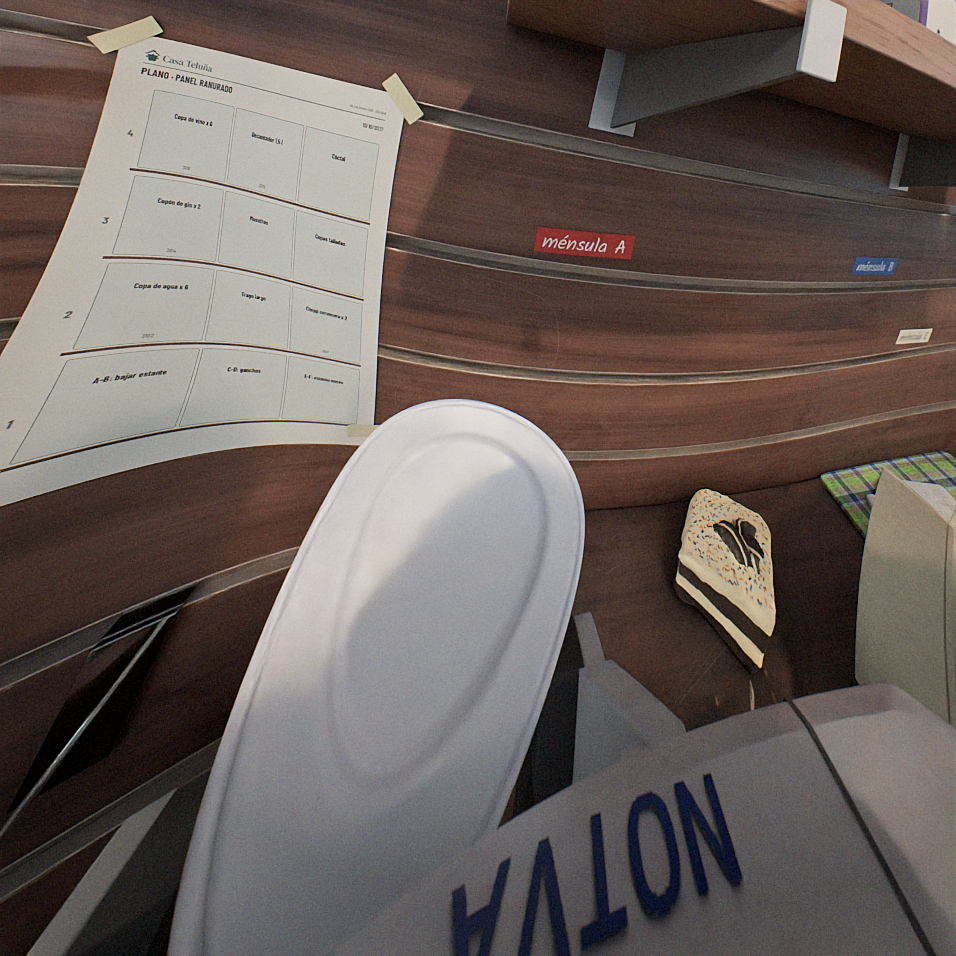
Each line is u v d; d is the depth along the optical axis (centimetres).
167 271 23.5
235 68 24.3
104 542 24.1
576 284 32.0
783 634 27.2
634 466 34.4
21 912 25.2
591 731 7.0
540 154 30.8
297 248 26.0
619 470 34.0
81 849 25.5
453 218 29.4
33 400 22.6
